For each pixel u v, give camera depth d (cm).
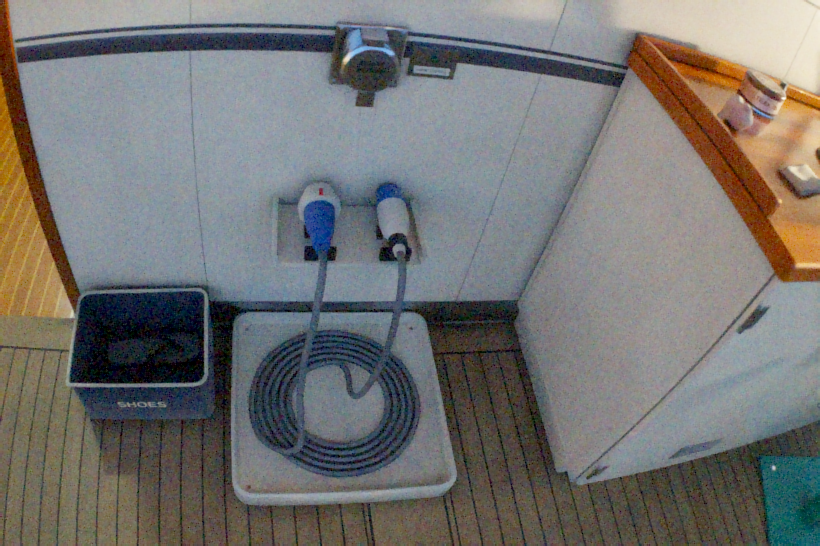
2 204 158.1
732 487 137.1
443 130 110.4
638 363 101.5
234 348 135.1
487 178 121.7
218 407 131.0
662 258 95.3
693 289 86.6
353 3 87.1
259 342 141.6
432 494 123.4
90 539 100.3
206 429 126.4
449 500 125.9
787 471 141.1
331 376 139.2
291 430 125.9
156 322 138.3
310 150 109.3
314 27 89.2
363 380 140.1
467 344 157.4
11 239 149.6
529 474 133.6
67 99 88.9
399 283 106.3
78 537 99.6
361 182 117.5
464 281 147.6
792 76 107.0
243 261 129.9
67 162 99.4
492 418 143.1
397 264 112.8
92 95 89.8
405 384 139.8
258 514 115.2
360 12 88.6
